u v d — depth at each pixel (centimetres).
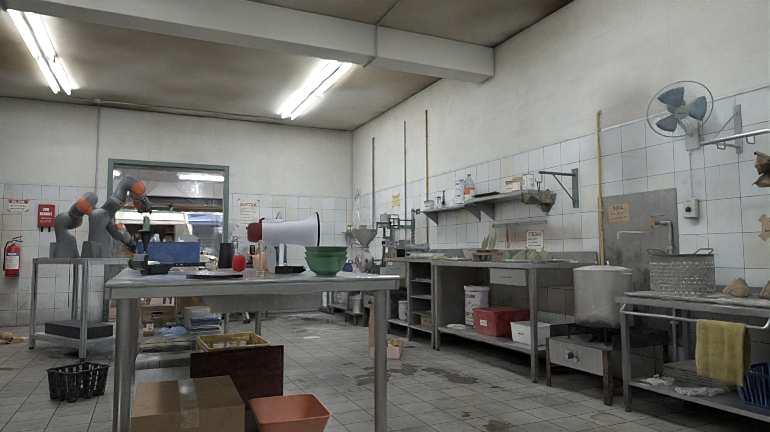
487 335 427.9
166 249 270.4
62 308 681.0
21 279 664.9
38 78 600.9
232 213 778.8
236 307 214.1
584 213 403.8
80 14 379.7
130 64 557.7
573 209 414.3
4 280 657.4
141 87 634.6
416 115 661.8
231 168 782.9
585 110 405.8
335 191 848.7
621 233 361.0
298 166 826.0
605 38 390.0
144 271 180.4
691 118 326.4
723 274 305.6
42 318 671.2
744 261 295.1
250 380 234.3
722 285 303.6
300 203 823.1
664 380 290.1
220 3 409.0
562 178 426.2
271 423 180.8
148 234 239.8
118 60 546.1
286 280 146.6
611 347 316.8
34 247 673.1
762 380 262.2
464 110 561.4
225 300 212.5
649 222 339.6
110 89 641.9
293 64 559.5
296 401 216.1
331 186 846.5
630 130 367.4
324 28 443.8
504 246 492.4
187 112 747.3
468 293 475.1
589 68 403.3
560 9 433.8
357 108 730.0
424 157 639.5
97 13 378.3
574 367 330.3
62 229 503.0
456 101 576.6
